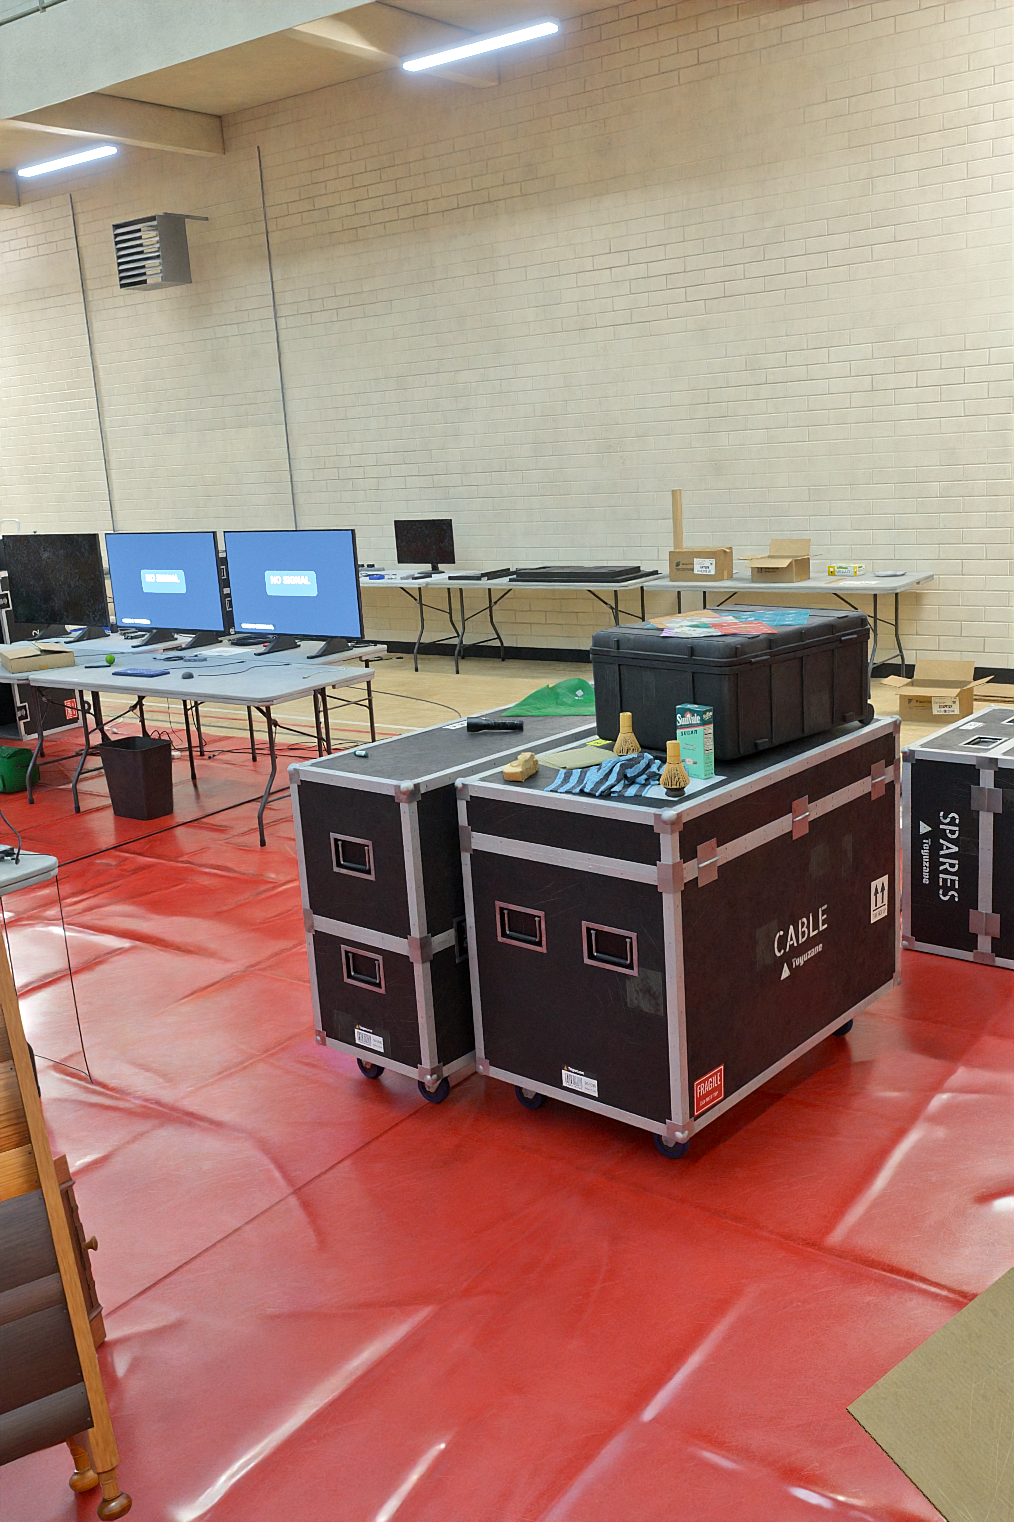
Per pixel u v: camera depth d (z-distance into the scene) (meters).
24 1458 2.566
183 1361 2.809
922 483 9.065
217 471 12.980
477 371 10.970
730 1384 2.635
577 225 10.155
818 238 9.118
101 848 6.587
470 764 3.624
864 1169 3.350
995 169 8.387
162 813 7.089
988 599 8.977
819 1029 3.713
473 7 9.419
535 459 10.827
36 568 8.607
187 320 12.774
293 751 8.433
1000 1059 3.866
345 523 12.165
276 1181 3.474
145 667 7.233
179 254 12.077
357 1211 3.314
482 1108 3.780
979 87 8.340
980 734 4.667
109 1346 2.872
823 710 3.653
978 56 8.306
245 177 11.968
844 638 3.654
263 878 5.954
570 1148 3.538
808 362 9.343
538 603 11.115
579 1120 3.679
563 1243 3.127
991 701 8.498
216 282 12.448
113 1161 3.629
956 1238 3.049
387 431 11.652
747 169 9.301
